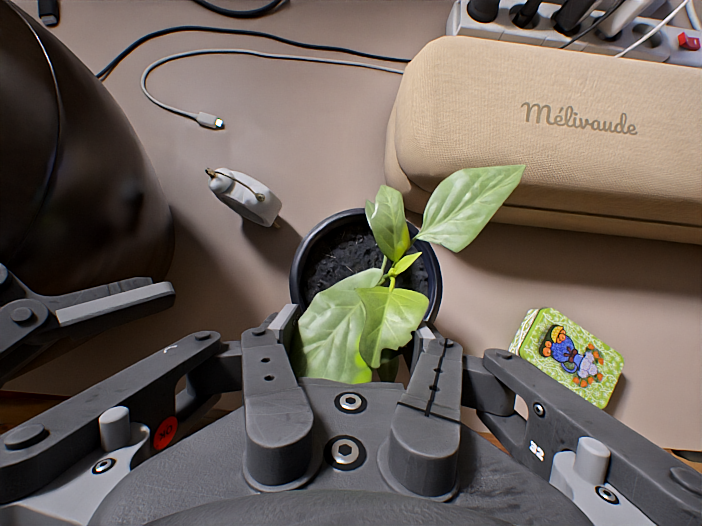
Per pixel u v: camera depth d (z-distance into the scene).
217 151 0.317
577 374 0.268
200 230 0.298
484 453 0.055
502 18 0.330
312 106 0.337
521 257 0.315
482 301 0.302
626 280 0.317
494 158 0.222
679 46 0.344
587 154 0.226
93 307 0.105
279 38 0.349
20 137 0.117
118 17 0.344
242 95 0.334
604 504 0.053
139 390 0.068
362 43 0.359
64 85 0.136
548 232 0.323
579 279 0.314
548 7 0.338
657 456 0.056
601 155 0.227
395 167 0.266
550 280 0.312
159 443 0.075
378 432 0.059
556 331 0.275
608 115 0.235
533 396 0.076
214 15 0.354
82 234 0.138
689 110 0.241
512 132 0.226
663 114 0.238
